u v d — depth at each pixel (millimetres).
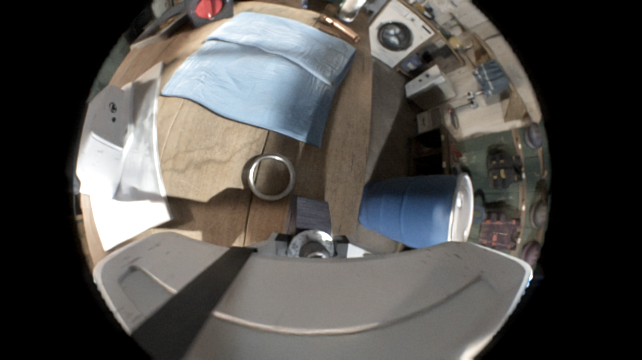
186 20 97
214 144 144
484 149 668
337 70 184
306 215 103
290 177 162
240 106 149
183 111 129
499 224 404
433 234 466
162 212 111
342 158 189
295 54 166
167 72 113
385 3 551
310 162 176
